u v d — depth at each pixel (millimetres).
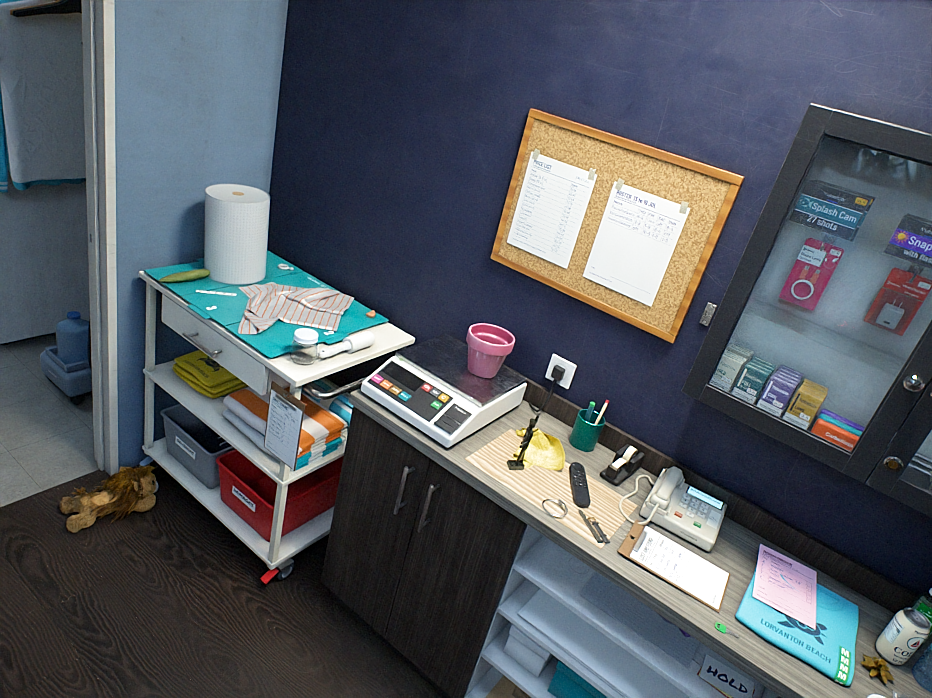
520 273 1983
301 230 2529
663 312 1731
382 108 2147
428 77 2011
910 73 1316
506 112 1880
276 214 2595
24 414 2777
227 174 2398
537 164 1844
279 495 2087
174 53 2046
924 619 1387
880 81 1348
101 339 2334
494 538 1701
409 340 2255
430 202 2122
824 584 1601
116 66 1926
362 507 1999
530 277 1965
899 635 1384
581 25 1691
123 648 1969
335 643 2153
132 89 1992
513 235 1947
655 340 1777
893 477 1321
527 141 1844
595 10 1660
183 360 2428
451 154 2028
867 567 1587
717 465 1757
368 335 2110
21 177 2610
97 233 2151
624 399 1876
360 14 2108
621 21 1629
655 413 1829
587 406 1955
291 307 2201
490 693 1959
